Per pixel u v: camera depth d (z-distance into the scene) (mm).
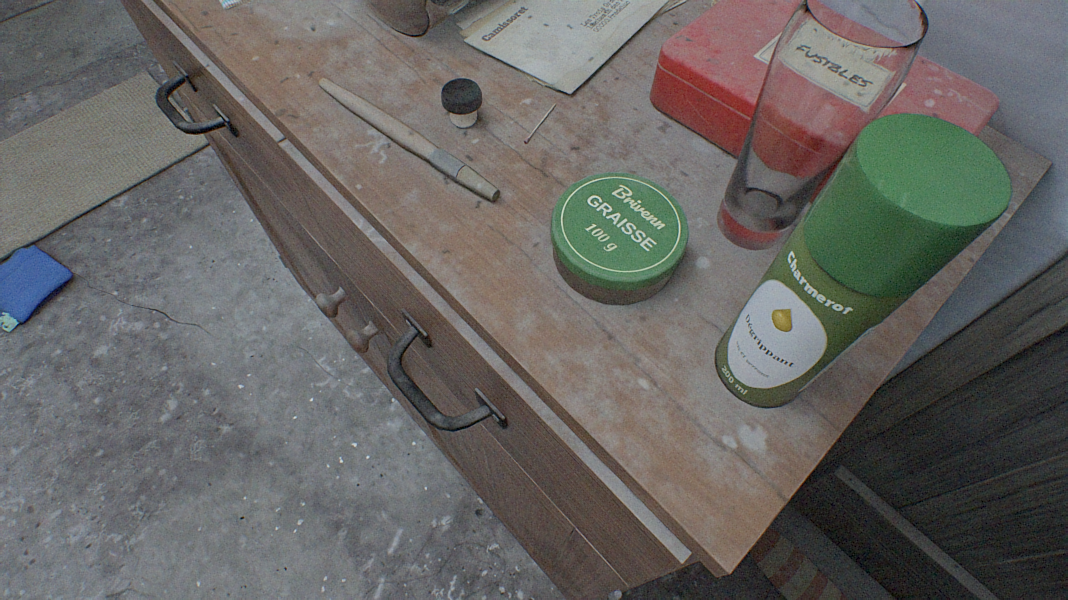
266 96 431
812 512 1040
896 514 844
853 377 325
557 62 452
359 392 1193
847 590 1027
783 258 243
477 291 348
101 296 1292
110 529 1042
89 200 1417
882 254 194
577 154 408
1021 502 661
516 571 1028
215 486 1087
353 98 415
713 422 310
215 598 991
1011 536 705
